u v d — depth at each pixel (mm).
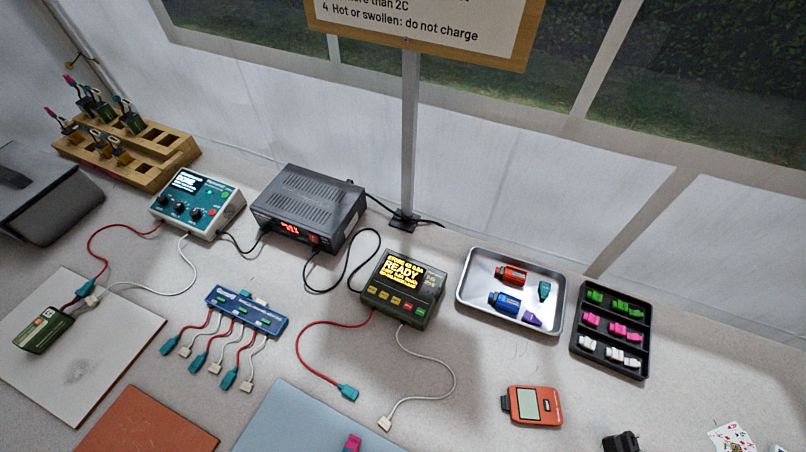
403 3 428
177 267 735
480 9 397
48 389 584
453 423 552
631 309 650
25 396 586
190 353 626
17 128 922
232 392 585
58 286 702
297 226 708
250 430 543
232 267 732
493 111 586
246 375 601
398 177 820
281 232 766
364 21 467
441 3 409
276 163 1000
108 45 915
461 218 837
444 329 644
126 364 607
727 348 614
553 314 653
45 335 614
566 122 550
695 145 494
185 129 1078
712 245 604
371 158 811
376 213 814
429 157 733
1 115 885
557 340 628
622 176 579
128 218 818
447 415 559
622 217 642
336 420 550
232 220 809
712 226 576
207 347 626
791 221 517
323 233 693
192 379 599
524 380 589
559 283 688
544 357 611
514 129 598
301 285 704
